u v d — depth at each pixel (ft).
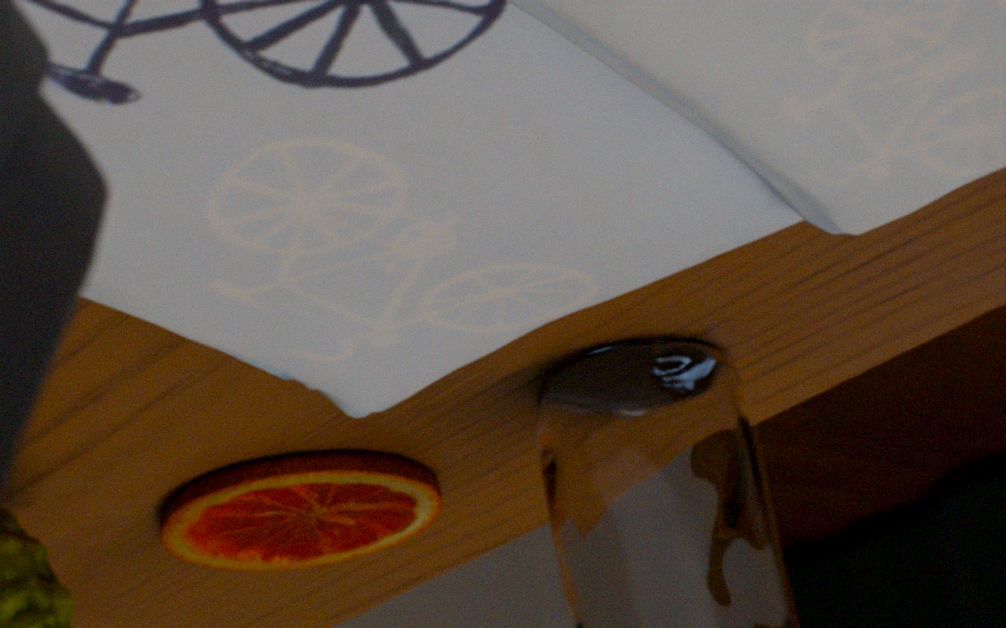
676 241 0.930
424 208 0.867
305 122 0.797
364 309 0.947
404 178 0.842
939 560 10.027
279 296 0.914
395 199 0.856
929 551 10.105
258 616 1.559
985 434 9.515
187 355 1.064
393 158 0.827
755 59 0.758
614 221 0.903
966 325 8.115
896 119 0.820
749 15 0.734
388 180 0.841
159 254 0.855
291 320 0.942
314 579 1.489
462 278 0.932
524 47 0.781
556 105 0.820
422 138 0.819
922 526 10.167
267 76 0.765
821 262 1.077
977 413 9.199
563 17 0.714
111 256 0.851
